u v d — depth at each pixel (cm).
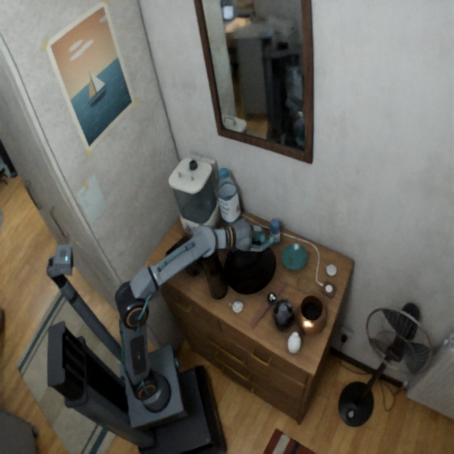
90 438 170.6
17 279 275.6
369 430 146.0
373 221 102.2
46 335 226.4
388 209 94.5
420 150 73.7
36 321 237.6
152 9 102.0
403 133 74.9
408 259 100.2
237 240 100.2
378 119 78.3
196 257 94.1
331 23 69.6
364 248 113.0
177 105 130.5
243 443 160.2
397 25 57.6
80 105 95.8
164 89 128.8
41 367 207.8
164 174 148.4
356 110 81.6
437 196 77.3
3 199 392.1
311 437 153.8
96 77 98.0
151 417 121.3
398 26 57.5
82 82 93.3
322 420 158.2
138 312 88.1
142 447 140.2
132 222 137.3
